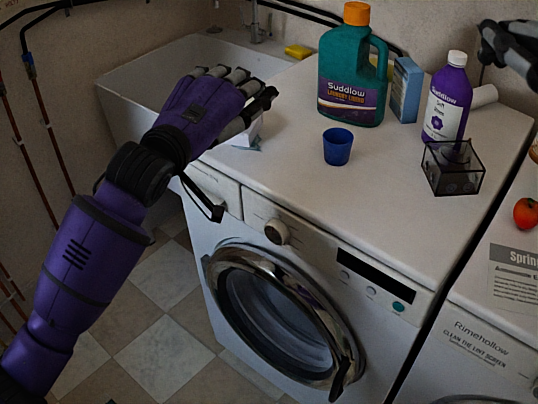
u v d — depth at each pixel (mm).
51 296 619
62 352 648
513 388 712
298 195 886
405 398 996
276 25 1659
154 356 1683
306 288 966
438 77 880
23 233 1612
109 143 1777
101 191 663
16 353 611
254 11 1573
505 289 694
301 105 1128
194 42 1793
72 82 1508
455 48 1227
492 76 1191
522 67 435
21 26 1241
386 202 863
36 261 1719
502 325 654
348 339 971
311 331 1440
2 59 1243
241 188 958
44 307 622
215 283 1240
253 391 1570
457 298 699
